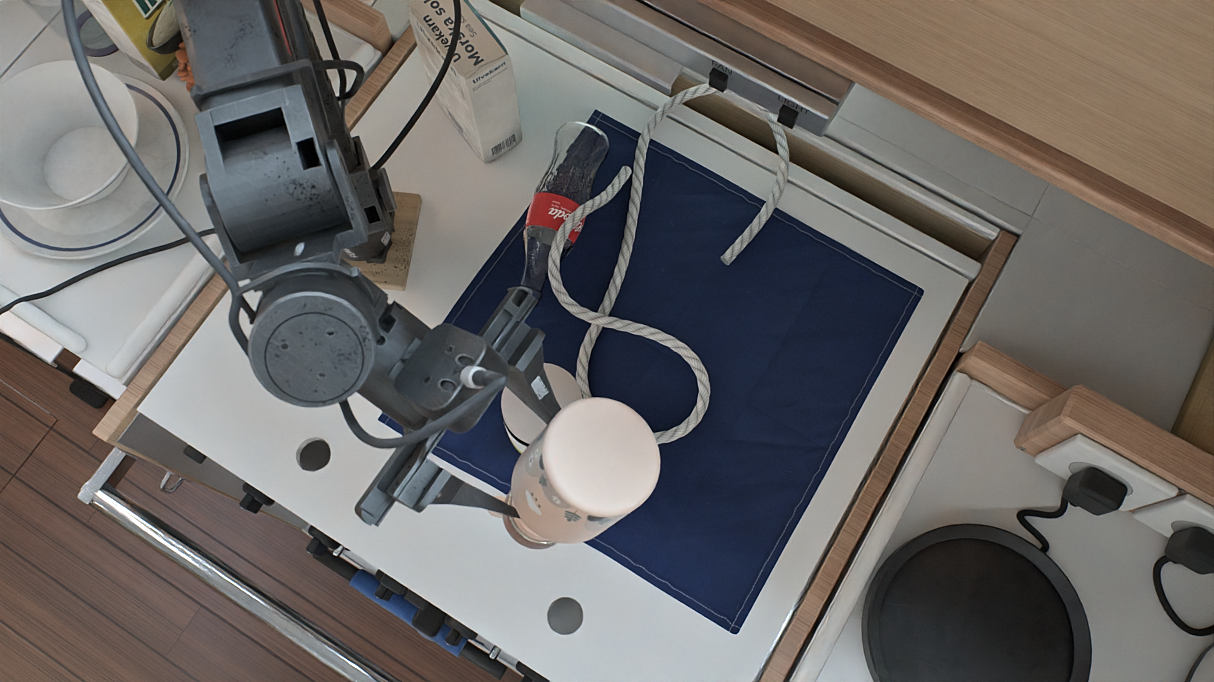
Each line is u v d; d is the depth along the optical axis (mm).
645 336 926
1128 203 750
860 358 926
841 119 995
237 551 1766
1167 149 692
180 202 975
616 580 867
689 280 949
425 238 963
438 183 981
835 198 975
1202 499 786
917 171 978
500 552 875
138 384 920
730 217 968
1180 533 818
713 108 1047
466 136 974
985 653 833
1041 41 672
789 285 947
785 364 924
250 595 910
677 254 957
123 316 940
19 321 997
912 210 1005
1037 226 960
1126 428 799
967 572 853
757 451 900
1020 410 909
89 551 1766
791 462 897
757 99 848
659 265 954
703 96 1038
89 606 1738
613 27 876
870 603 839
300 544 1769
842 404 913
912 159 982
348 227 578
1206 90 631
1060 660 831
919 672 829
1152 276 945
